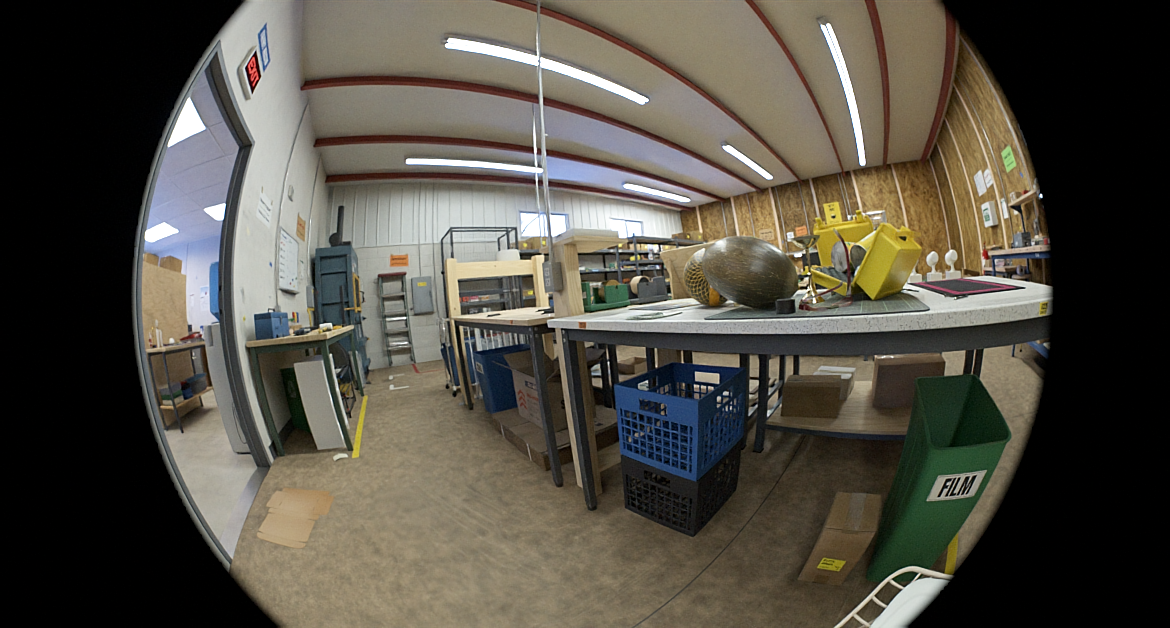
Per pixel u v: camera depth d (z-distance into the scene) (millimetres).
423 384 3117
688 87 2846
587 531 868
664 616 420
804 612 252
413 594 430
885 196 4186
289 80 926
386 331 4065
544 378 1197
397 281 4362
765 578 454
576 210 6731
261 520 341
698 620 376
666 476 838
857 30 1060
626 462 972
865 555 319
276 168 1275
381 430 1730
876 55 1245
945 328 207
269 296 1380
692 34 1904
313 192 2530
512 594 532
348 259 3012
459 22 1497
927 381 463
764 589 411
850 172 4813
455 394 2656
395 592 409
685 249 1475
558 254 1131
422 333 4590
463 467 1356
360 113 2199
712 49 2093
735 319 510
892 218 4141
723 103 3138
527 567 668
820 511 638
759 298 561
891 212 4135
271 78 640
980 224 1287
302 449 1137
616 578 610
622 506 1010
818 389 1049
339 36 1015
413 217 4543
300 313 2198
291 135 1408
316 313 2167
